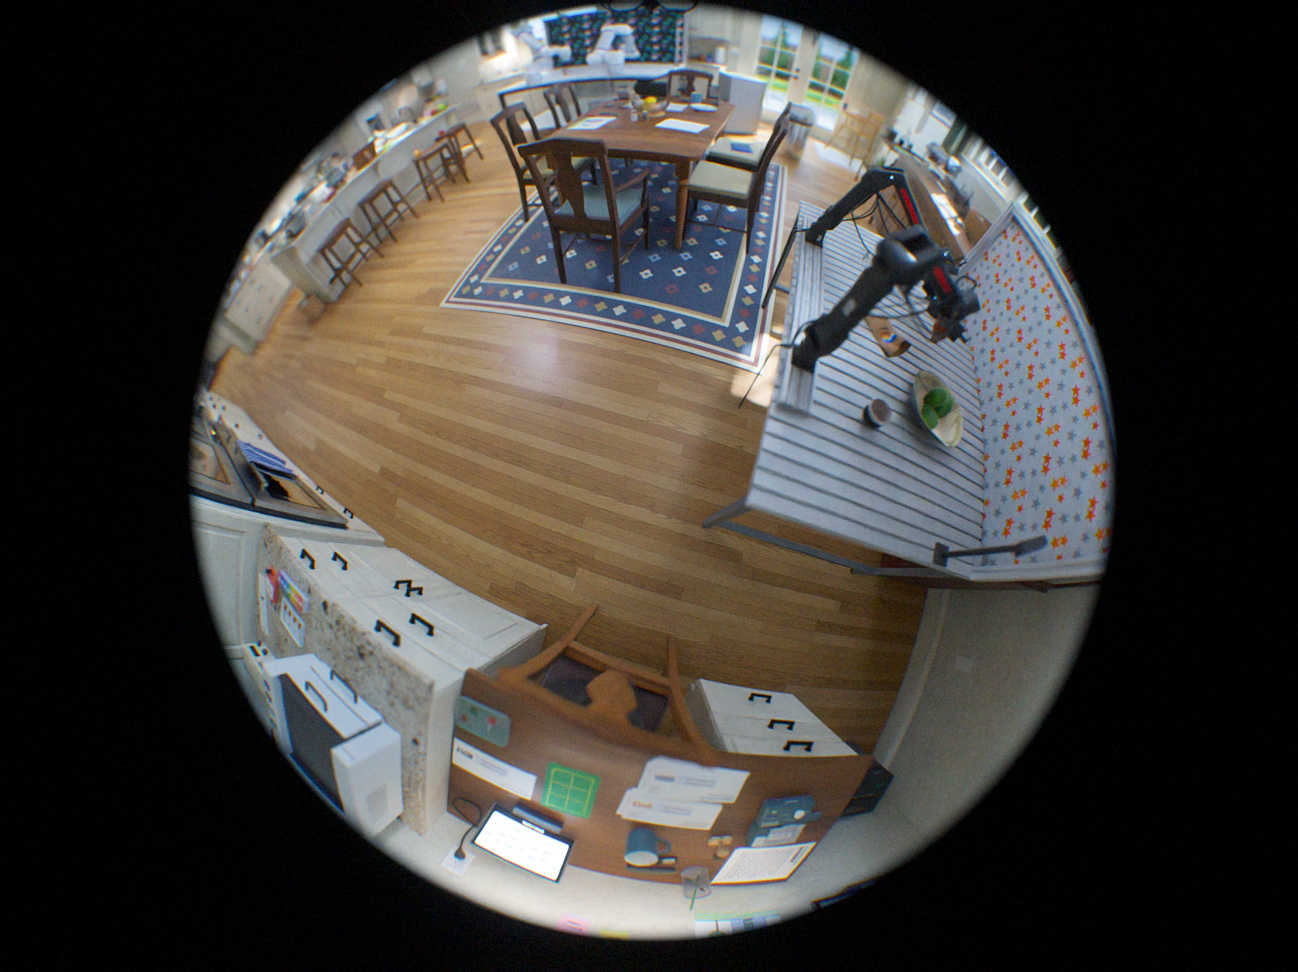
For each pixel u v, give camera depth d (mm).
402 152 1627
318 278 1615
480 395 1616
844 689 1245
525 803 519
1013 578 469
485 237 1969
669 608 1370
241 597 416
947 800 455
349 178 1256
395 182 1834
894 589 1365
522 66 2053
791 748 657
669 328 1701
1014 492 566
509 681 434
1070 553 297
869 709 1202
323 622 475
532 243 1910
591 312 1731
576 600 1376
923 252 348
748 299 1764
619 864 458
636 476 1511
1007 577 493
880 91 1391
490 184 2229
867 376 792
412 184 2066
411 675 467
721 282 1795
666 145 1139
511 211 2052
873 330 825
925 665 1122
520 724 588
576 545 1435
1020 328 545
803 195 2152
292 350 1822
